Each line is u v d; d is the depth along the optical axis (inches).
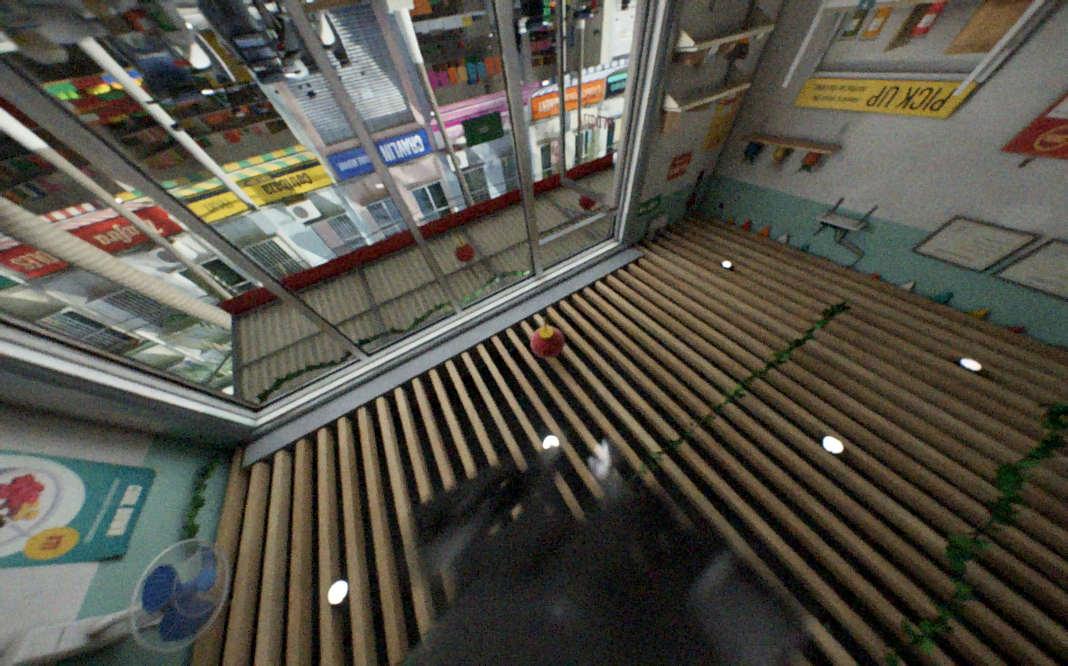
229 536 56.90
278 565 52.63
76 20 39.07
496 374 74.19
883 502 46.08
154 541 49.48
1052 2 44.42
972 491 46.88
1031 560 40.87
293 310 103.99
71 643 35.62
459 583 2.58
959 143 58.55
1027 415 53.36
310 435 70.16
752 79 82.20
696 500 49.85
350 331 98.25
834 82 68.24
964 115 56.52
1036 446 48.20
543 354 67.22
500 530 3.33
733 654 2.16
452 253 119.64
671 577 2.84
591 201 121.52
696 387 66.14
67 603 38.23
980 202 59.81
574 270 96.11
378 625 54.93
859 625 37.76
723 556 3.15
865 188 73.46
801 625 2.52
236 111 109.20
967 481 46.82
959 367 59.11
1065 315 57.56
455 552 3.21
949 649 43.86
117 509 47.32
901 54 59.27
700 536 3.47
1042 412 51.64
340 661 43.50
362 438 66.97
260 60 100.17
